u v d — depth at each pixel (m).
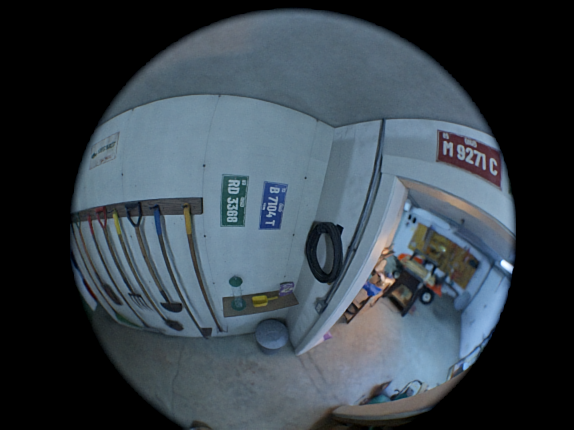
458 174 0.152
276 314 1.375
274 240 0.900
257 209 0.753
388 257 4.373
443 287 2.352
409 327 1.475
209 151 0.493
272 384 0.781
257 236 0.831
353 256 0.642
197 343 0.964
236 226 0.737
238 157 0.574
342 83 0.244
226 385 0.622
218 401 0.389
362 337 1.463
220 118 0.429
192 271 0.722
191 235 0.574
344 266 0.679
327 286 0.824
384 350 1.167
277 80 0.286
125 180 0.273
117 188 0.246
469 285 1.276
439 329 1.128
